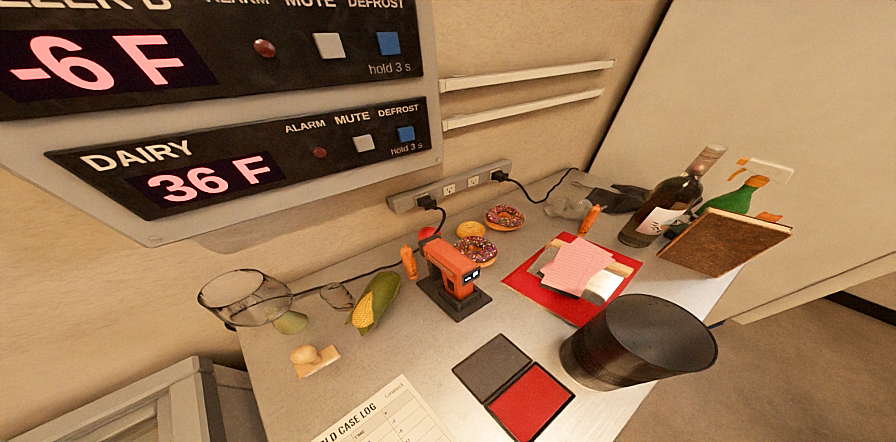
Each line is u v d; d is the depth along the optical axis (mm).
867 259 641
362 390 384
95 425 412
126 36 189
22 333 342
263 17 222
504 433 341
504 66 507
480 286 536
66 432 392
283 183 324
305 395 379
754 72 601
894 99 498
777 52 563
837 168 594
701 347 272
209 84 230
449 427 347
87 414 408
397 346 436
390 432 343
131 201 252
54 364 390
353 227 556
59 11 169
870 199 585
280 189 335
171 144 241
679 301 502
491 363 410
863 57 496
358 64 286
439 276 529
